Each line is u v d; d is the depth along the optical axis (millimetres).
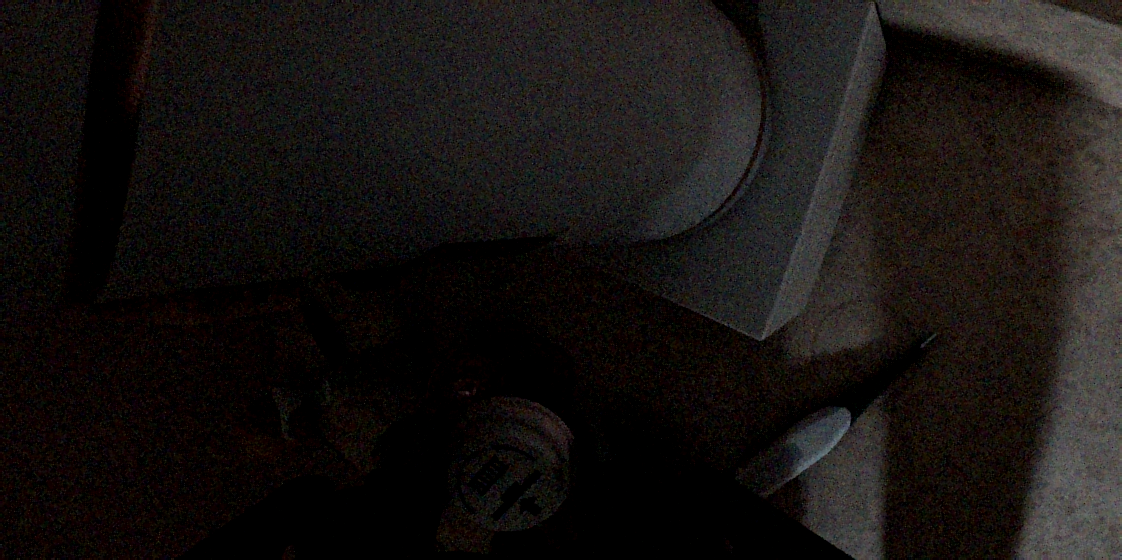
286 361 549
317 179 65
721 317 207
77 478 419
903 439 242
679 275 215
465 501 146
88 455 424
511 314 367
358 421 485
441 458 150
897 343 240
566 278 340
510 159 89
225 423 546
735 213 200
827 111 177
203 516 556
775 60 184
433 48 66
